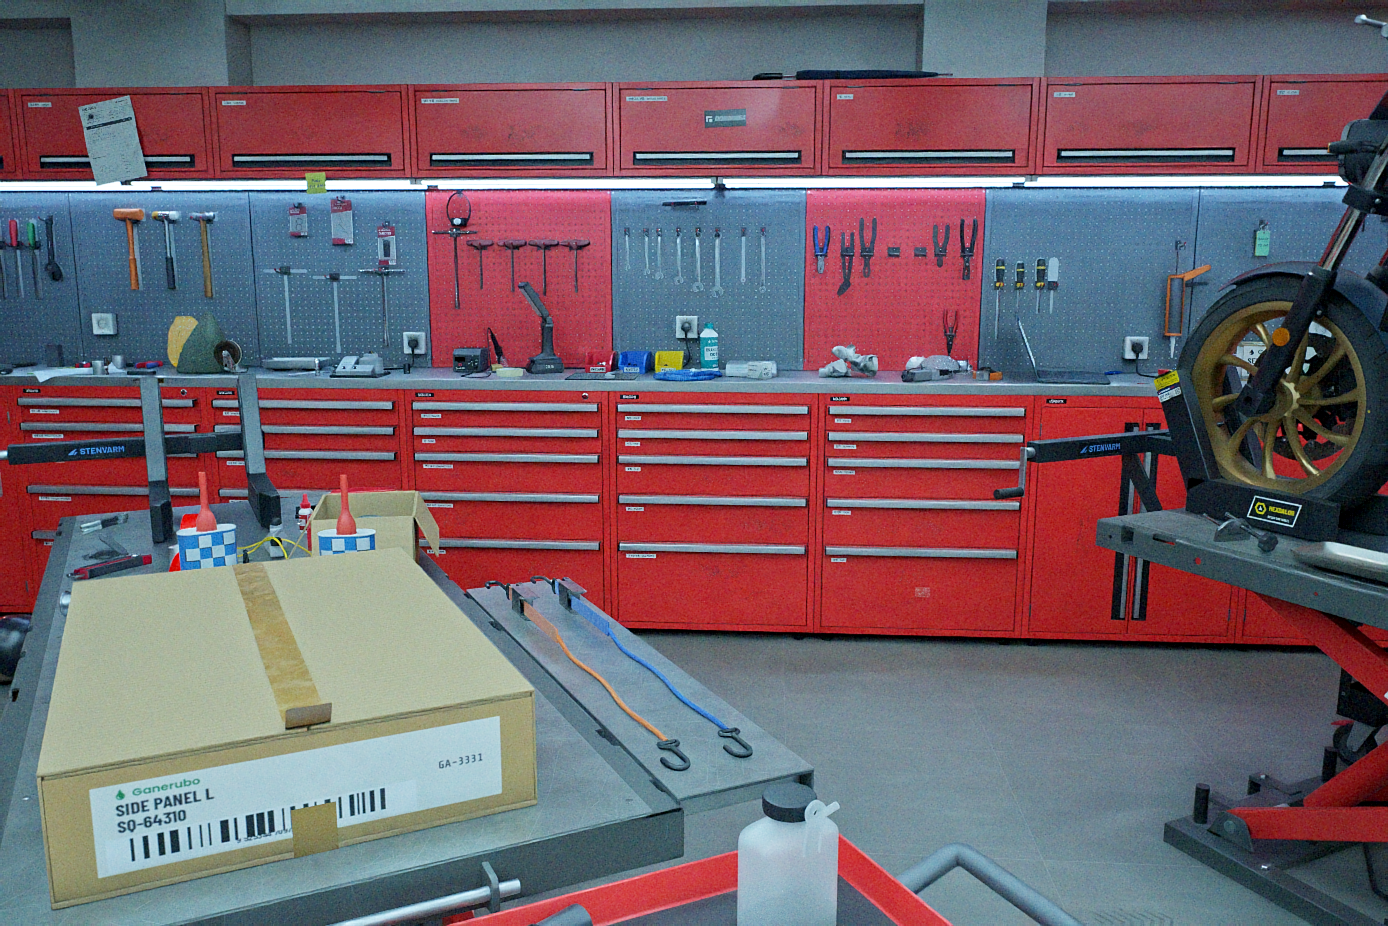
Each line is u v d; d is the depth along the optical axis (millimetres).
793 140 3992
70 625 1567
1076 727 3377
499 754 1328
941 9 3952
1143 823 2796
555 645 1934
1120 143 3910
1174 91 3867
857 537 4045
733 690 3667
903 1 3975
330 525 2211
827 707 3527
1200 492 2750
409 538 2233
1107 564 3993
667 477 4058
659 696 1708
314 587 1753
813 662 3927
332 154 4144
